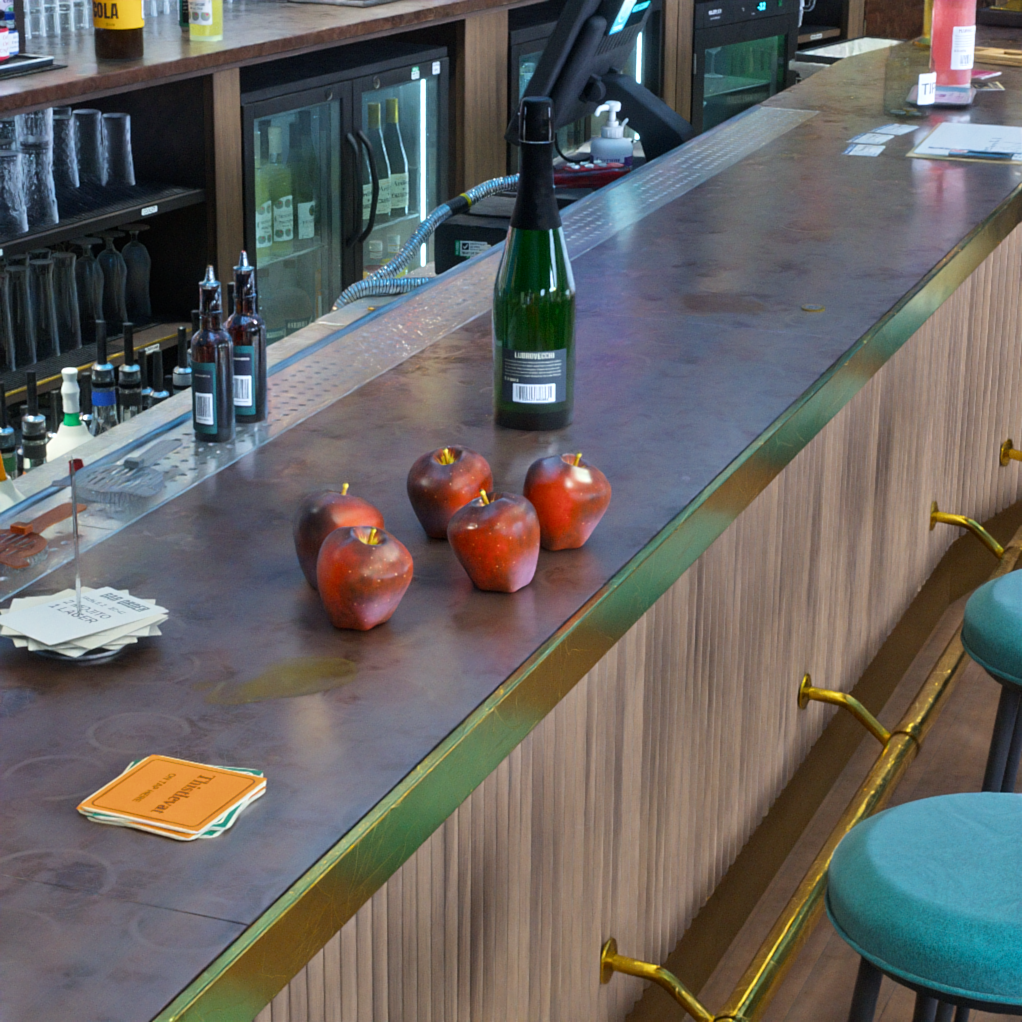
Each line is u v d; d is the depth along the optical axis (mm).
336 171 6025
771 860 3938
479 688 1842
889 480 4422
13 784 1676
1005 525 5313
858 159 3863
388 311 2925
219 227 5620
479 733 1788
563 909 2972
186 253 5676
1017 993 2208
